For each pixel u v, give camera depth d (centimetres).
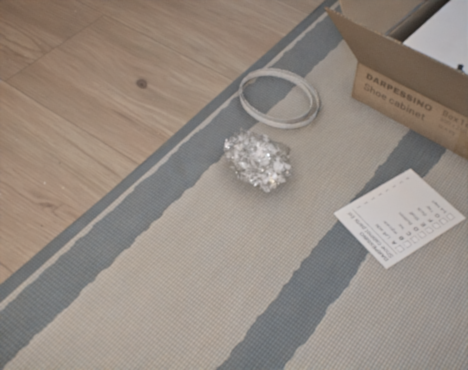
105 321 98.9
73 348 96.1
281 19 150.6
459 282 103.4
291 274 104.4
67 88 134.8
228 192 115.7
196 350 95.8
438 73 97.2
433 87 107.4
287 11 152.7
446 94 106.7
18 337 97.3
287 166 119.7
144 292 102.2
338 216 111.9
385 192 115.4
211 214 112.4
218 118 128.2
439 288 102.7
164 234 109.6
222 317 99.3
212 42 145.0
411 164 120.0
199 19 150.7
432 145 123.2
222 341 96.7
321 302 101.0
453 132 118.9
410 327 98.2
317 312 99.9
